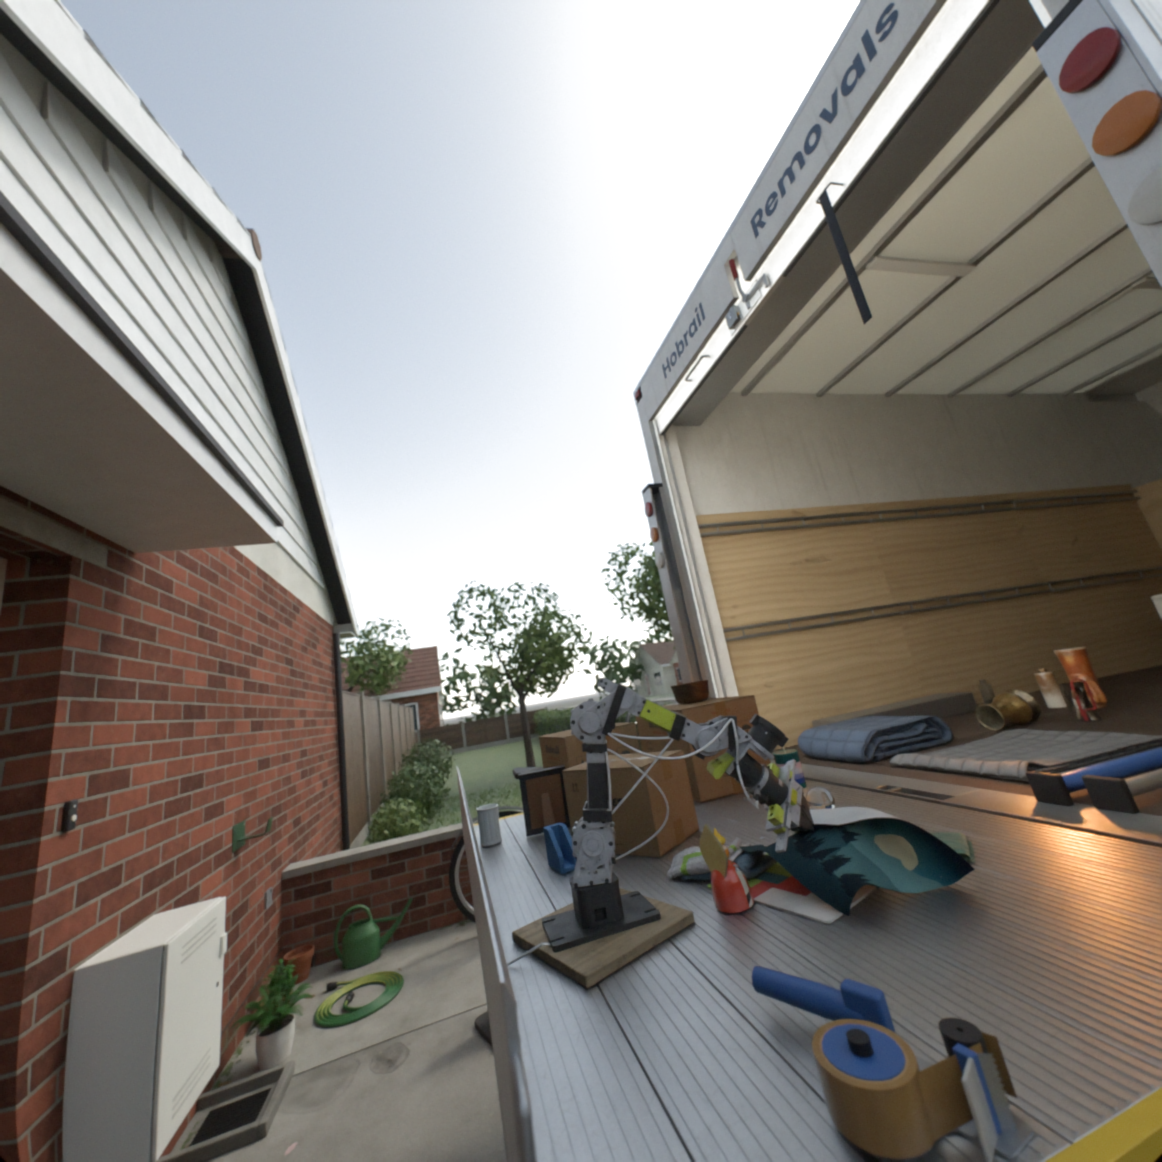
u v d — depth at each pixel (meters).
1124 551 3.687
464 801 1.205
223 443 2.814
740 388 3.159
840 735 2.065
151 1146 1.458
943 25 1.245
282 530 3.801
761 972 0.676
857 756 1.930
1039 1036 0.573
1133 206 0.854
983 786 1.443
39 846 1.378
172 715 2.056
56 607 1.535
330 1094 1.978
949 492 3.433
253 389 3.434
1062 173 2.039
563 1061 0.644
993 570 3.319
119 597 1.790
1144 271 2.726
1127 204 0.869
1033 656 3.189
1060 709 2.405
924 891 0.907
